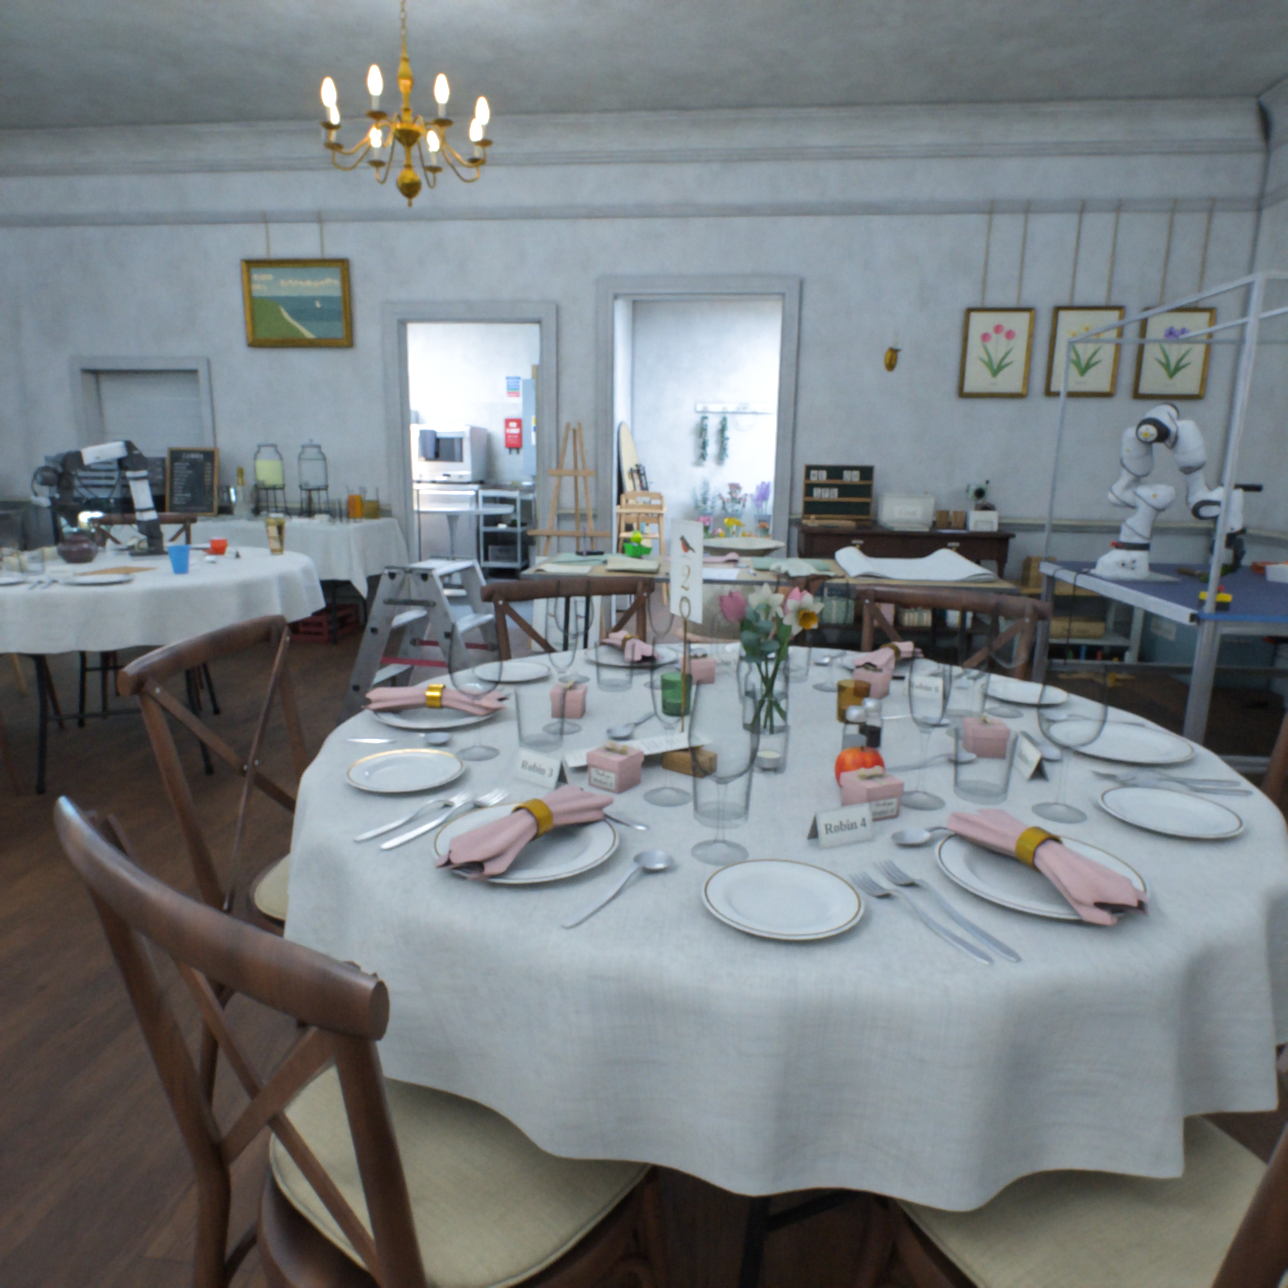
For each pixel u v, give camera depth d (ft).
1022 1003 2.480
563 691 4.859
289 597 10.891
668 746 4.155
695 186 17.637
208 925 1.945
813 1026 2.461
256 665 16.345
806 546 16.913
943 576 10.905
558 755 4.289
